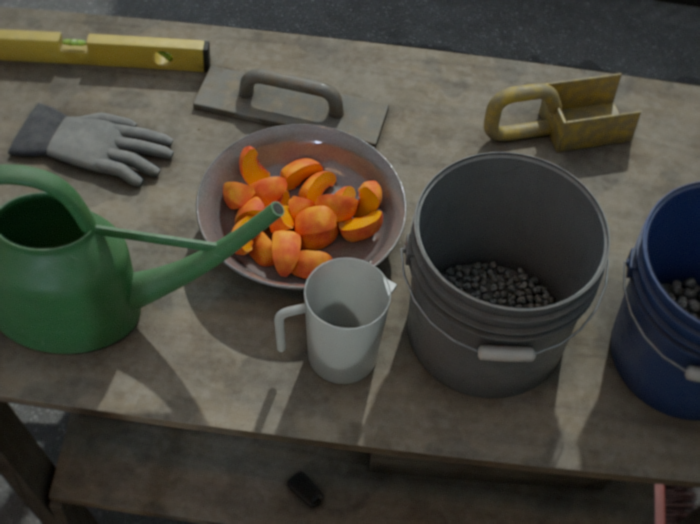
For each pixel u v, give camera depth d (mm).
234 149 1723
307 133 1754
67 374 1565
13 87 1873
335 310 1603
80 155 1761
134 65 1906
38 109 1825
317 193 1730
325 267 1519
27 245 1607
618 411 1577
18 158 1784
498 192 1584
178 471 2034
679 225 1580
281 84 1815
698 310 1647
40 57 1899
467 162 1521
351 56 1950
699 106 1931
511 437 1546
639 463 1531
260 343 1612
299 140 1756
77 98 1864
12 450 1884
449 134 1858
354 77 1921
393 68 1939
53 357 1580
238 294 1658
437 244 1626
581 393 1591
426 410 1564
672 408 1557
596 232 1495
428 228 1565
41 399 1540
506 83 1933
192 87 1890
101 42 1870
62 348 1568
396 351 1616
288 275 1661
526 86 1773
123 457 2043
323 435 1534
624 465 1528
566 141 1830
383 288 1519
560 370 1611
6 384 1550
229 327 1625
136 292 1552
